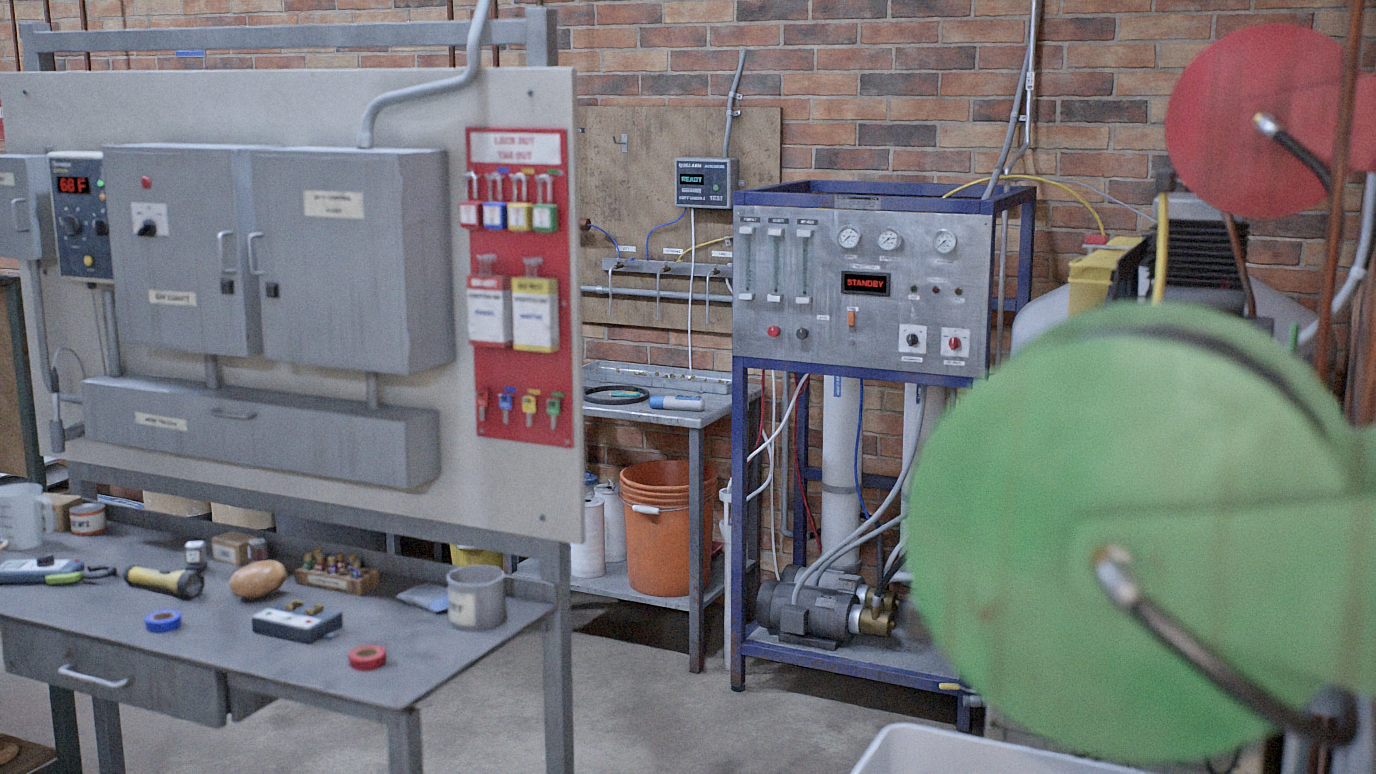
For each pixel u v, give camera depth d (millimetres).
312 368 2602
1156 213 2599
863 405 4162
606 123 4496
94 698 3112
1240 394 849
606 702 3963
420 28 2364
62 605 2450
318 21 4952
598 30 4464
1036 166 3934
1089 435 896
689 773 3553
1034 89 3894
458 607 2329
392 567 2597
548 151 2271
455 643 2280
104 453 2905
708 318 4345
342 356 2372
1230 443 858
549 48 2272
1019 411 913
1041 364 900
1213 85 1827
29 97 2791
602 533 4346
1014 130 3875
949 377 3553
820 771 3562
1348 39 1499
